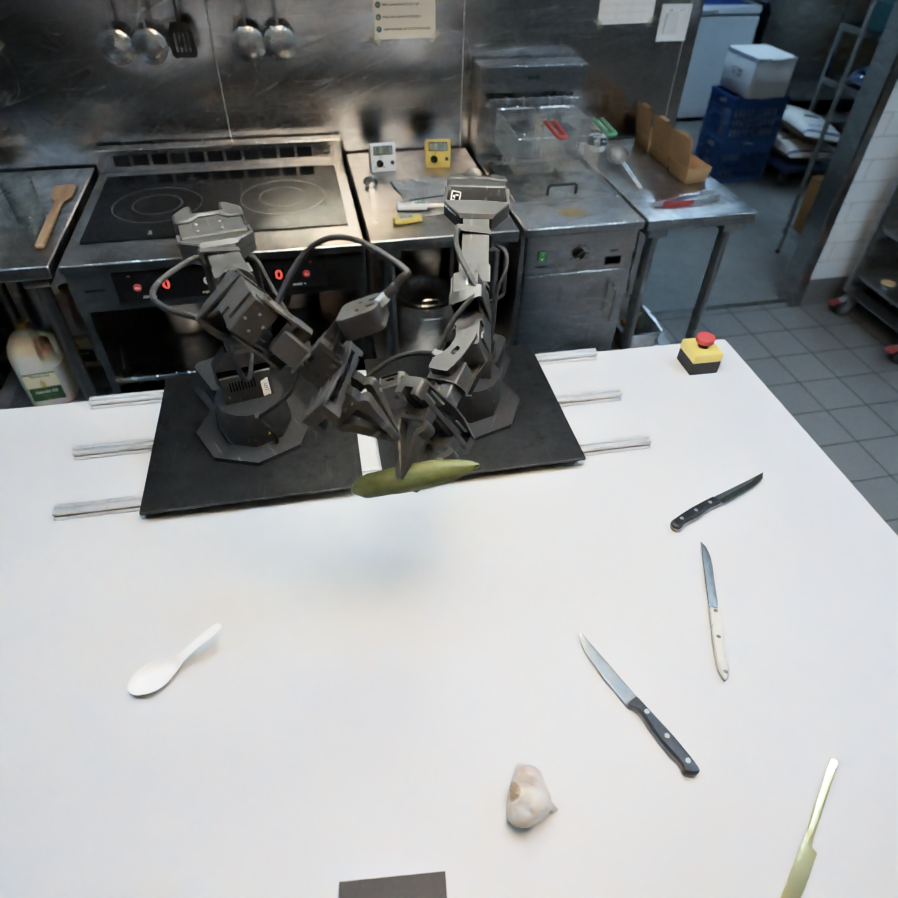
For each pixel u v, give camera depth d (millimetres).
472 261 957
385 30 2218
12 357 2202
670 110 2608
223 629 979
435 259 2833
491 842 780
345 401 726
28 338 2202
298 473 1183
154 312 2420
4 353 2704
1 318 2603
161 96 2210
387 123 2420
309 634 976
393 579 1051
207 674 926
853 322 3356
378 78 2313
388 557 1083
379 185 2231
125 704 892
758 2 5303
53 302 1893
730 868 765
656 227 2097
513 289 2199
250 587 1034
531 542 1113
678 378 1461
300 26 2161
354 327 678
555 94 2365
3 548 1079
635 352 1532
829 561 1097
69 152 2264
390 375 907
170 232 1938
